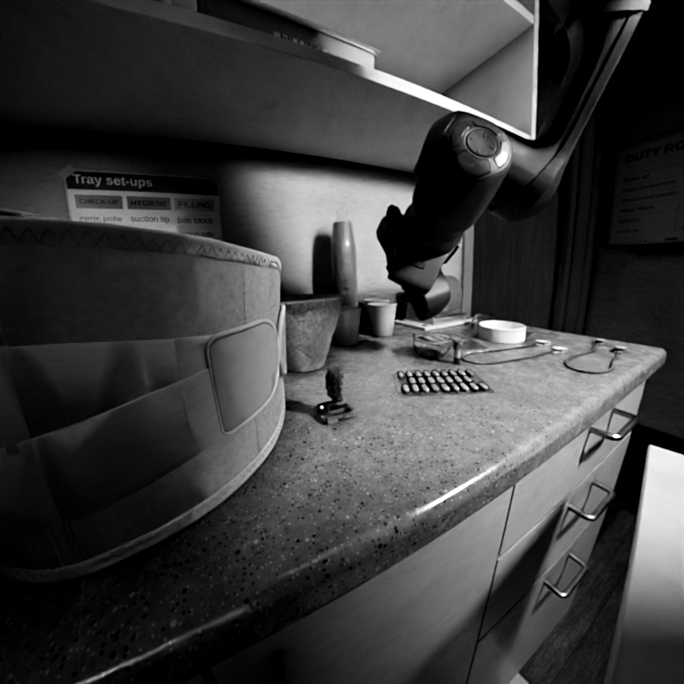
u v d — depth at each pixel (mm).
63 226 92
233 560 132
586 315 1648
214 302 150
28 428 96
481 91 670
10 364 90
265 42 309
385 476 194
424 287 362
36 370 94
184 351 135
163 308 125
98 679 86
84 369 104
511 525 281
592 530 527
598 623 664
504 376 367
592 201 1399
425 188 277
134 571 123
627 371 354
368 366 438
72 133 441
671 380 1294
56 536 110
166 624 102
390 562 152
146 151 504
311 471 203
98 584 116
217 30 283
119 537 125
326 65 350
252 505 170
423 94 431
